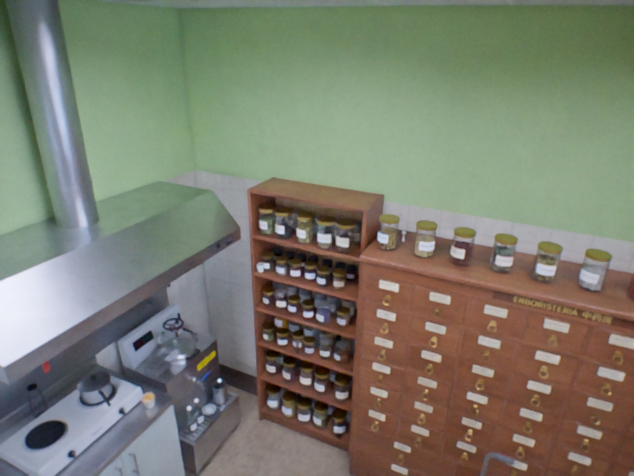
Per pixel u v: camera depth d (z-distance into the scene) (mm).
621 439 2170
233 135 3051
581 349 2099
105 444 2238
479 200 2501
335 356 3024
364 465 3018
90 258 2025
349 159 2748
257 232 2922
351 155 2733
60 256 1932
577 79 2097
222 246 2694
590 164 2202
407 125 2521
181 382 2933
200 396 3168
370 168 2711
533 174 2331
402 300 2416
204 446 3042
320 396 3182
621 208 2213
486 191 2466
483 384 2376
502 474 2553
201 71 2974
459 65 2294
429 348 2456
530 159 2311
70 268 1937
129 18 2547
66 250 1985
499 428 2450
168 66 2887
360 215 2839
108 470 2201
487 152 2390
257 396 3789
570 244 2378
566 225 2352
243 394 3807
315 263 2890
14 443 2127
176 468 2733
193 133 3192
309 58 2622
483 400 2424
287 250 3192
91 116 2447
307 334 3224
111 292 2014
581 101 2122
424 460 2769
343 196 2674
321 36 2545
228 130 3053
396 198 2709
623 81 2023
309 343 3052
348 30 2468
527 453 2429
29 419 2370
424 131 2492
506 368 2299
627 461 2196
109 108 2542
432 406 2590
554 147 2243
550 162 2276
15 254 1937
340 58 2544
